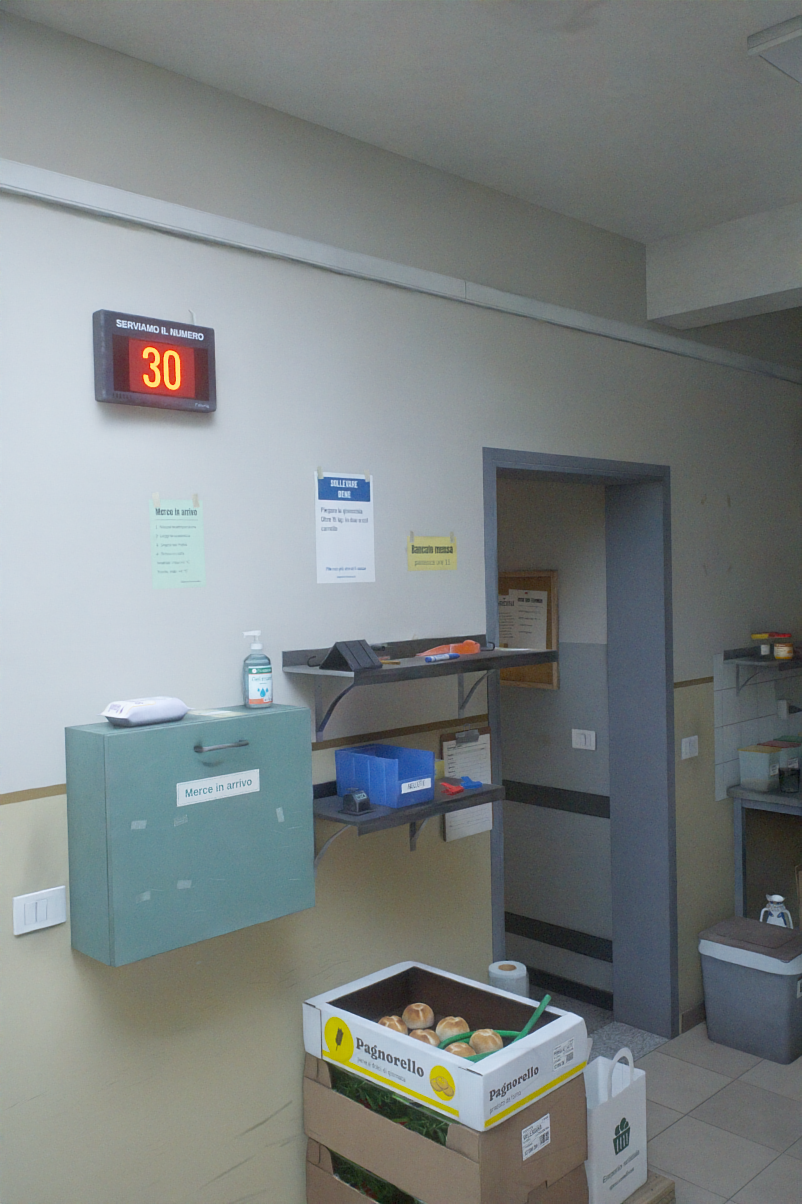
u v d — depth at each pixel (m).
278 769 2.475
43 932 2.271
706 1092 3.620
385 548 2.978
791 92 2.673
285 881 2.491
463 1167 2.320
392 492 2.997
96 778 2.207
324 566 2.820
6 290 2.211
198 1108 2.546
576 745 4.386
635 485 4.059
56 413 2.289
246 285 2.641
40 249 2.263
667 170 3.179
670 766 4.018
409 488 3.044
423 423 3.084
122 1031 2.403
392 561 2.997
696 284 3.758
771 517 4.599
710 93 2.668
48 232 2.276
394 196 3.000
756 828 4.509
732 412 4.358
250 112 2.649
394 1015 2.783
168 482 2.485
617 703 4.151
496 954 3.308
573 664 4.394
